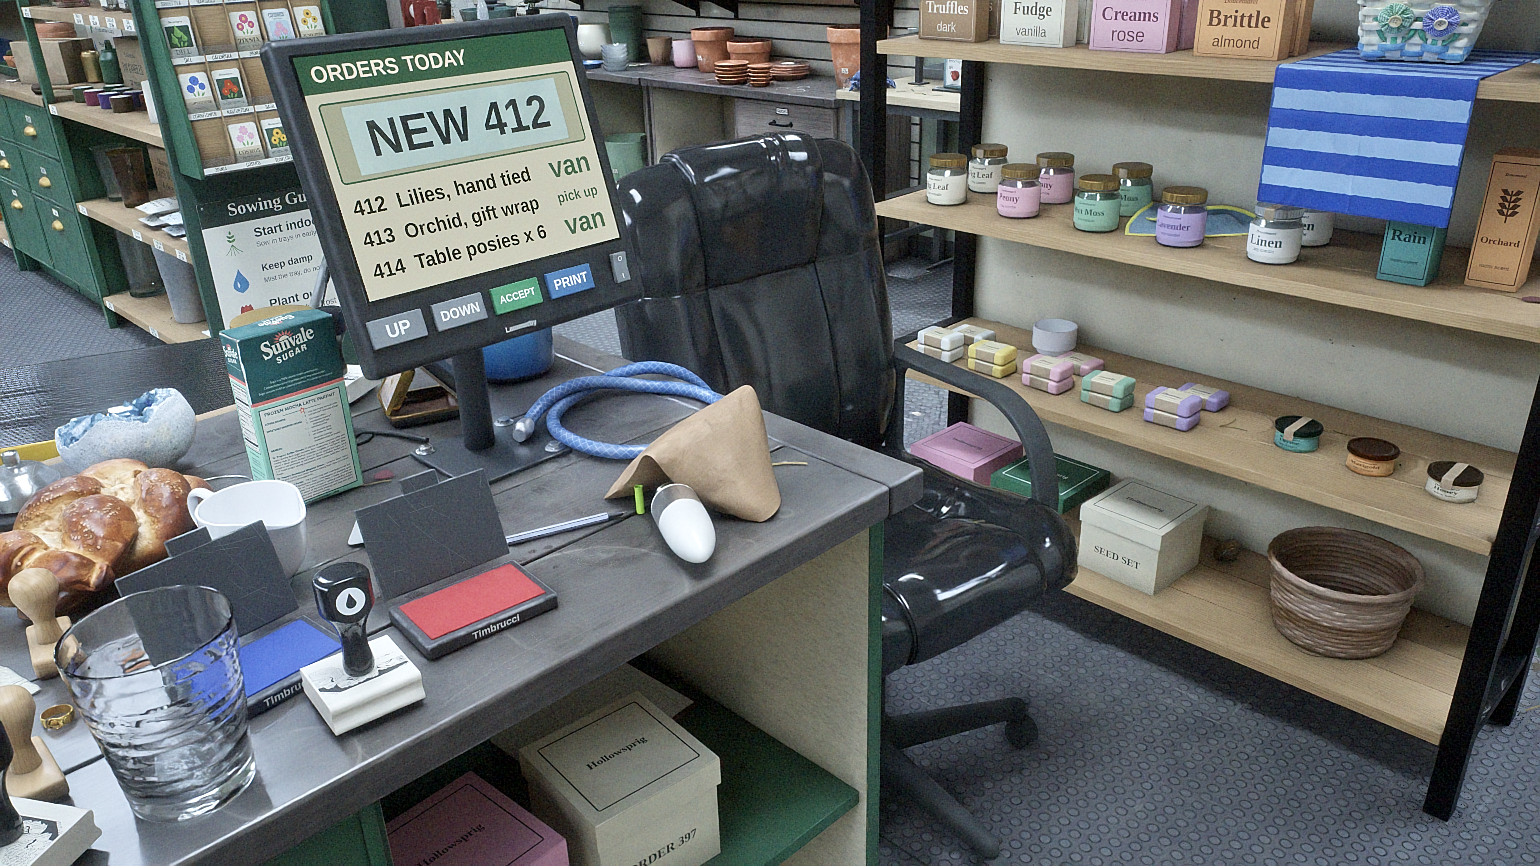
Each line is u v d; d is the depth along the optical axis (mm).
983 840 1807
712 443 1033
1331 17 2003
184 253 3613
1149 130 2304
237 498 966
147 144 4285
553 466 1158
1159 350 2442
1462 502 1849
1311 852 1875
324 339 1059
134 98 4017
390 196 980
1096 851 1892
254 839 713
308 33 3502
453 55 1019
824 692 1311
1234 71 1788
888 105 4188
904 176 4937
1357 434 2096
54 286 5111
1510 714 2129
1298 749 2101
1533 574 2025
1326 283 1810
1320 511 2300
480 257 1035
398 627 895
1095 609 2535
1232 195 2226
